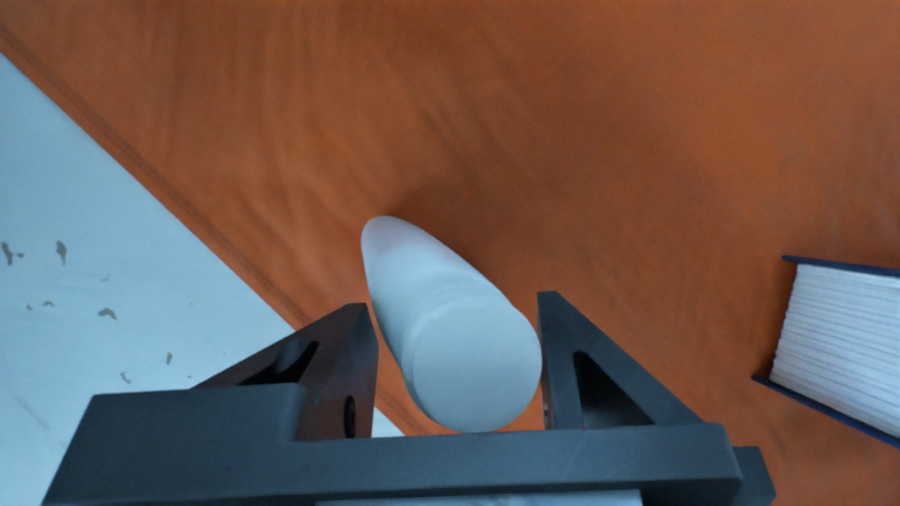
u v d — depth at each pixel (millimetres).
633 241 246
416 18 229
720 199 249
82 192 221
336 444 80
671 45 241
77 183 221
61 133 219
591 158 241
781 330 250
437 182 235
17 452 226
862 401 204
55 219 221
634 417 111
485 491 76
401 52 229
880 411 197
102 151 221
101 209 222
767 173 250
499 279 241
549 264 242
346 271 233
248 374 105
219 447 82
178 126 222
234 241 227
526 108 236
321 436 95
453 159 235
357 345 122
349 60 227
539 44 235
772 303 255
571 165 240
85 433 85
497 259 240
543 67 236
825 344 225
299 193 229
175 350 229
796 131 250
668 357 252
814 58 249
